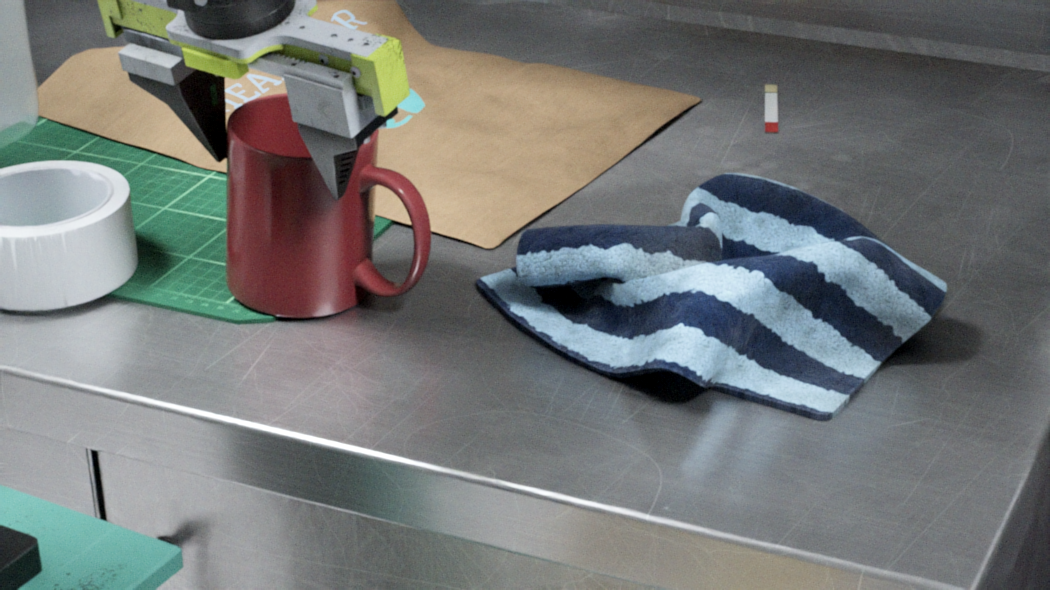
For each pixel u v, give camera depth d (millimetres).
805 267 1073
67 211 1234
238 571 1152
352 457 1039
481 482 1012
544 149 1343
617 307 1115
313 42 1039
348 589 1122
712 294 1058
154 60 1107
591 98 1408
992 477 1002
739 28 1520
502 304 1157
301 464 1056
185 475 1137
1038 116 1380
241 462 1073
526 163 1324
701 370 1053
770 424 1049
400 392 1084
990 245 1217
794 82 1441
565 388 1084
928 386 1078
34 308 1164
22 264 1151
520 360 1111
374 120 1060
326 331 1144
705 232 1104
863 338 1093
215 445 1075
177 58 1106
